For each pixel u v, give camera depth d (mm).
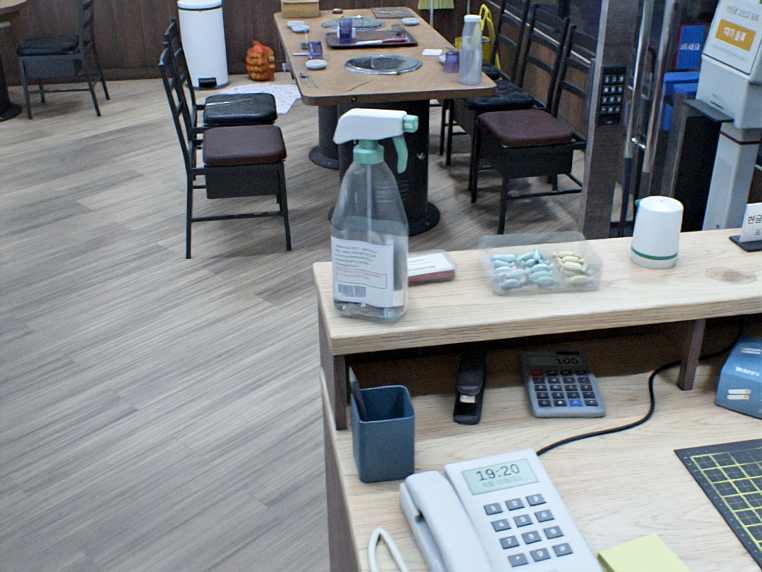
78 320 3310
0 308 3396
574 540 936
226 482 2487
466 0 6655
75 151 5051
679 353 1322
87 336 3205
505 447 1124
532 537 935
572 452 1114
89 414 2778
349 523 1033
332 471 1272
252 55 6330
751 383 1158
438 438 1142
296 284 3563
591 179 2535
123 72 6449
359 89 3483
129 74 6464
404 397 1086
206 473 2522
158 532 2310
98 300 3450
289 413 2779
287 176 4665
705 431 1151
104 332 3230
